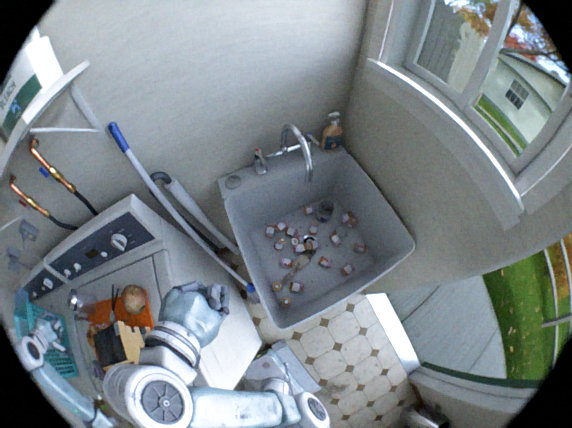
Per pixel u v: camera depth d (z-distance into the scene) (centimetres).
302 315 54.0
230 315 81.4
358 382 89.4
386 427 58.7
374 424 63.6
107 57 17.8
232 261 138.4
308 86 54.0
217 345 51.0
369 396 81.1
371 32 37.4
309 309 58.8
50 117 14.7
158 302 42.6
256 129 61.1
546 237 10.9
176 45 26.5
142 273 46.5
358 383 88.9
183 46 27.7
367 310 118.6
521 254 18.7
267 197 78.1
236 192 67.9
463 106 29.9
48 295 30.4
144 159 47.0
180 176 61.4
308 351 105.3
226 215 99.0
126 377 5.5
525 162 17.2
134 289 39.6
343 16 33.7
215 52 33.0
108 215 38.1
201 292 23.0
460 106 30.8
